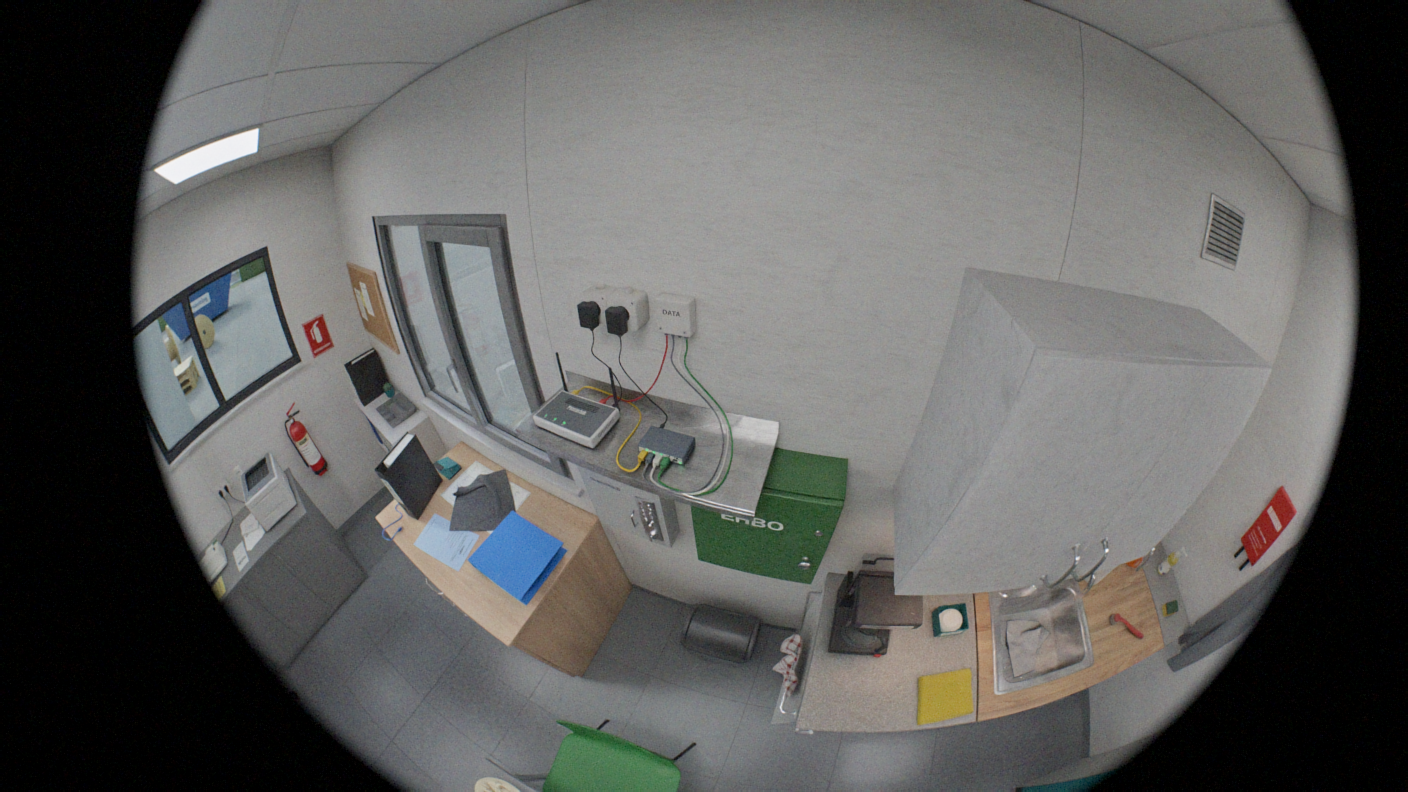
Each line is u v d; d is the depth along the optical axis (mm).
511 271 913
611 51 617
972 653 589
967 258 586
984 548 418
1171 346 279
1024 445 341
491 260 896
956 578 462
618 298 746
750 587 1200
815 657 703
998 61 448
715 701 938
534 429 767
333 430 1242
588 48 625
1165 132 347
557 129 708
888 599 659
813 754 612
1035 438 334
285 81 258
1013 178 513
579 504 1279
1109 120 403
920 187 570
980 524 401
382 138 923
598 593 1219
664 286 770
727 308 748
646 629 1318
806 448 827
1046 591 703
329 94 504
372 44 396
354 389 1428
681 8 556
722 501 637
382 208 1054
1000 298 451
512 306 936
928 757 440
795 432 817
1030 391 318
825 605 891
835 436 793
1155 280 453
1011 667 534
